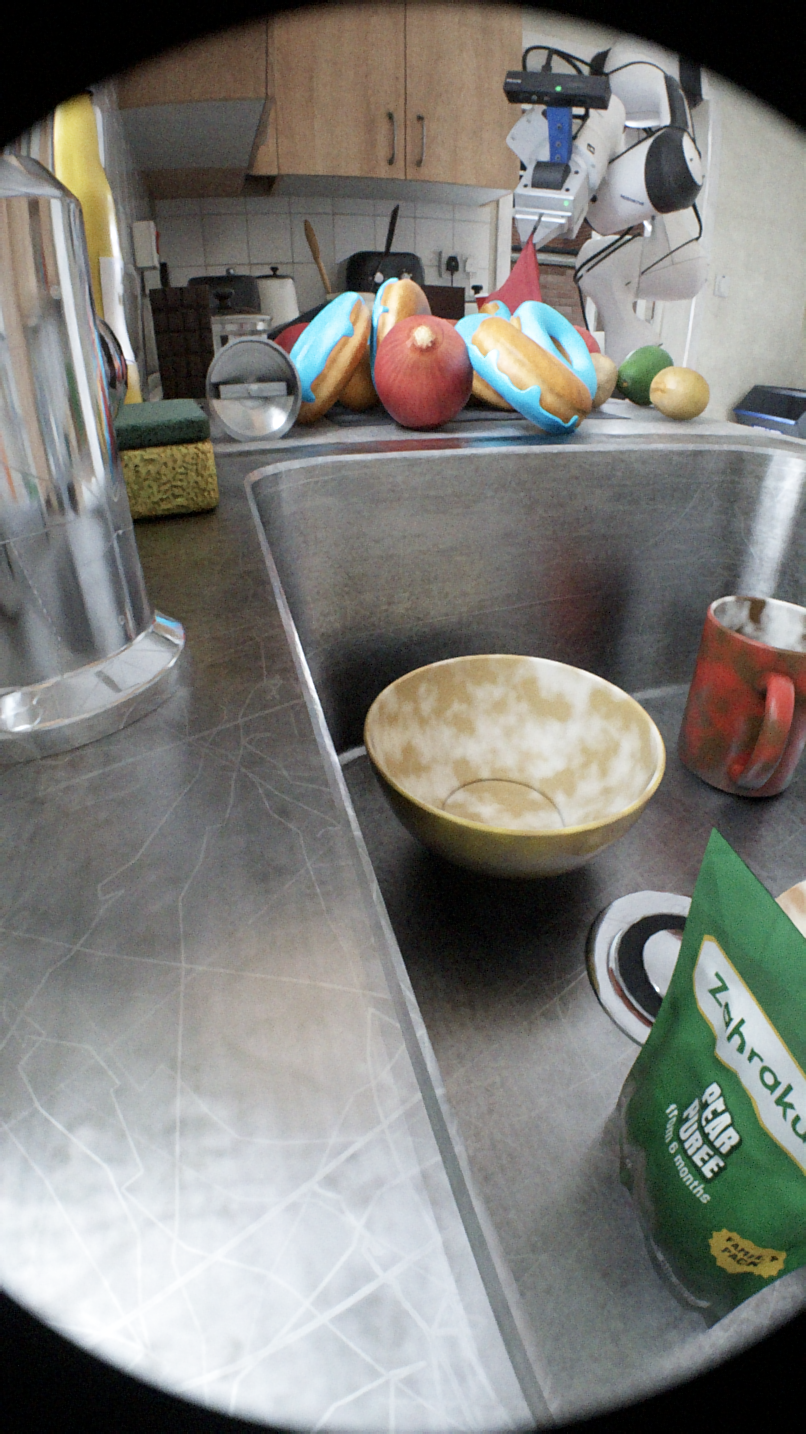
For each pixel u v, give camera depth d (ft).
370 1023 0.184
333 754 0.318
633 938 0.888
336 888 0.229
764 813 1.119
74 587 0.294
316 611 1.120
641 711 0.995
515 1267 0.547
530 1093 0.701
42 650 0.293
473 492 1.135
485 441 1.173
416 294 1.402
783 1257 0.400
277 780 0.284
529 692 1.170
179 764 0.295
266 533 0.962
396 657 1.234
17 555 0.268
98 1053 0.172
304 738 0.314
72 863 0.238
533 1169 0.628
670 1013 0.560
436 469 1.094
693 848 1.045
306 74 4.732
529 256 2.132
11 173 0.208
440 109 5.214
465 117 5.310
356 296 1.332
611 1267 0.542
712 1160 0.449
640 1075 0.608
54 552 0.280
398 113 5.139
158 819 0.261
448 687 1.160
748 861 1.016
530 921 0.918
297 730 0.320
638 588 1.351
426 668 1.123
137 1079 0.166
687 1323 0.488
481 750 1.175
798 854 1.026
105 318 0.943
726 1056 0.452
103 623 0.315
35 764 0.293
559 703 1.147
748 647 1.021
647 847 1.049
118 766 0.293
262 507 0.945
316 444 1.112
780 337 8.673
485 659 1.160
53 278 0.240
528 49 2.213
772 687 0.963
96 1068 0.168
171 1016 0.184
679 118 2.184
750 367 8.785
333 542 1.091
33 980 0.192
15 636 0.283
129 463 0.646
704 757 1.169
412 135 5.279
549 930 0.904
